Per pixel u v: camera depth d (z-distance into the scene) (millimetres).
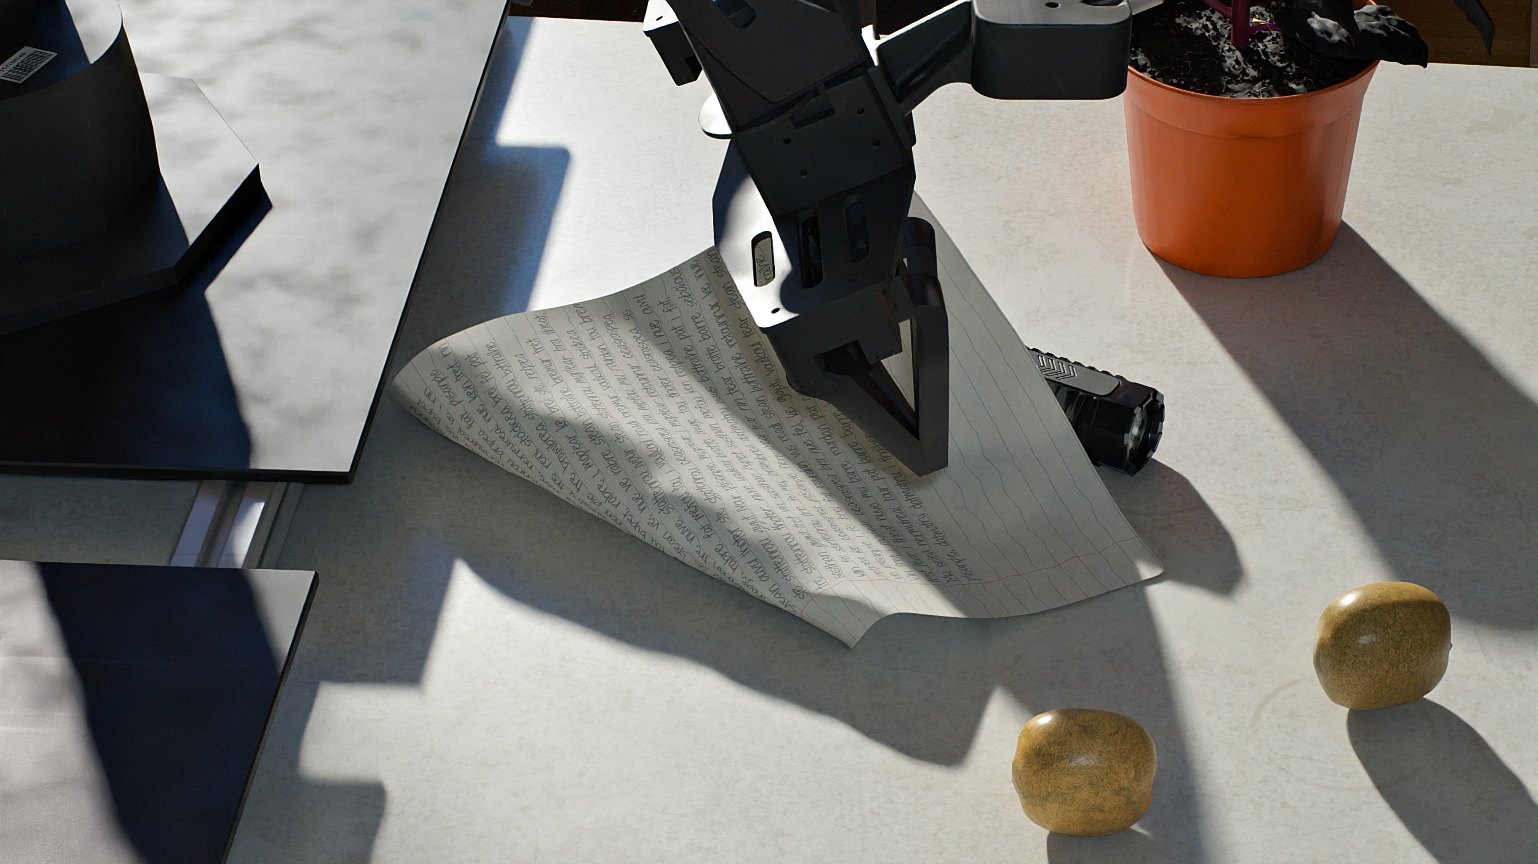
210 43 1657
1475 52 2940
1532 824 1244
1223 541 1382
